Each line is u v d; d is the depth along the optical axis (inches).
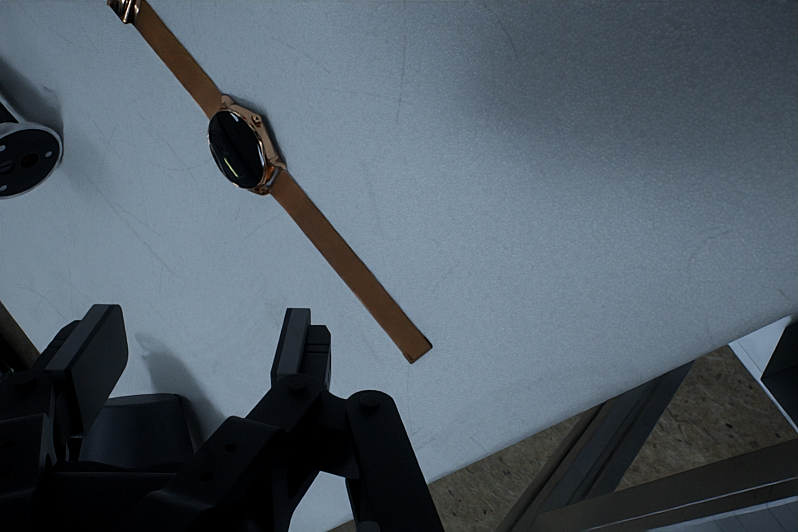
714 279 9.26
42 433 5.93
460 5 9.79
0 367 105.35
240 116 13.07
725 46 8.01
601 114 9.23
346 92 11.73
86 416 7.52
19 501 5.09
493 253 11.31
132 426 18.47
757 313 9.13
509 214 10.79
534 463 48.88
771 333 28.59
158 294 18.73
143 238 17.94
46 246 21.81
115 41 15.05
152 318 19.54
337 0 11.03
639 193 9.38
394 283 13.01
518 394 12.30
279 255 14.77
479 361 12.54
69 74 16.73
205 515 5.11
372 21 10.80
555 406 11.90
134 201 17.42
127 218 18.00
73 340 7.58
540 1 9.08
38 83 17.80
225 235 15.66
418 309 12.92
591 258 10.25
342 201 12.91
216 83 13.64
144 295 19.24
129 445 18.33
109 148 17.07
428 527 5.40
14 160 17.47
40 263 22.67
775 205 8.41
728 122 8.33
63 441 7.13
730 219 8.80
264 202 14.32
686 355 10.04
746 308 9.17
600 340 10.77
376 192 12.30
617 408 22.67
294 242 14.28
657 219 9.38
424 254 12.23
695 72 8.32
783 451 13.50
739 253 8.92
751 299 9.08
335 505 17.83
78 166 18.39
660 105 8.73
